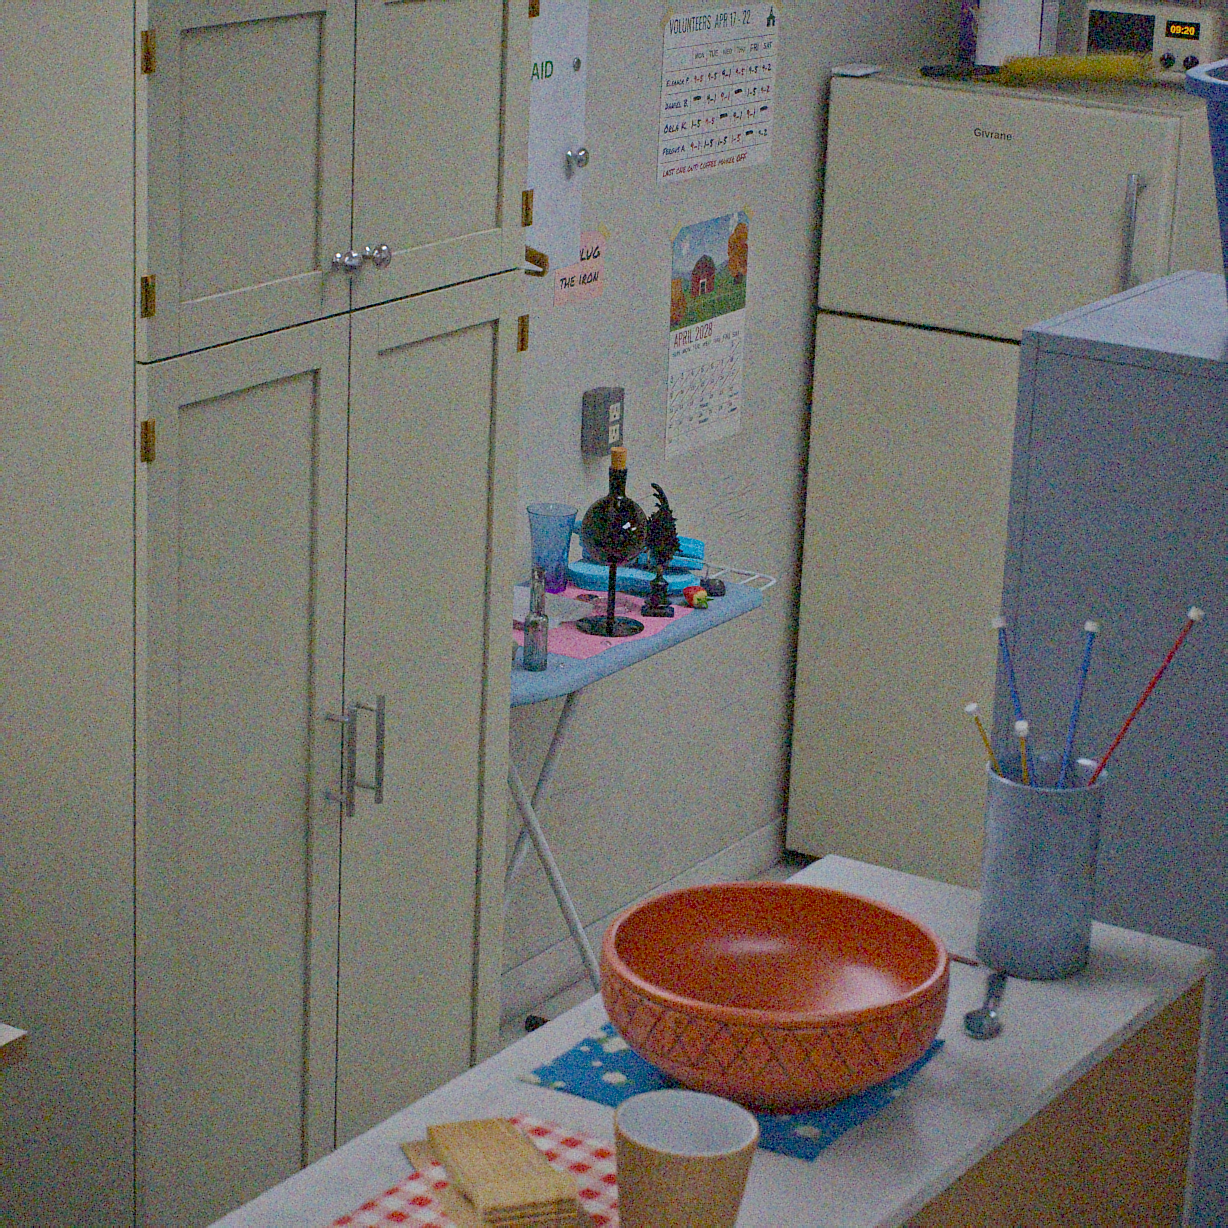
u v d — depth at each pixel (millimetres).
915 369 6530
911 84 6422
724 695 6655
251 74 4079
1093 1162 2854
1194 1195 3499
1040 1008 2882
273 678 4351
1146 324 3425
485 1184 2464
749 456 6560
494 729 4827
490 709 4807
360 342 4365
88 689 4161
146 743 4134
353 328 4346
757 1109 2650
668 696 6458
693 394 6320
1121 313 3473
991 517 6516
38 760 4233
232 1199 4491
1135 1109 2920
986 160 6352
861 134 6478
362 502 4436
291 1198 2484
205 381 4100
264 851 4405
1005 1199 2695
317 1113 4615
